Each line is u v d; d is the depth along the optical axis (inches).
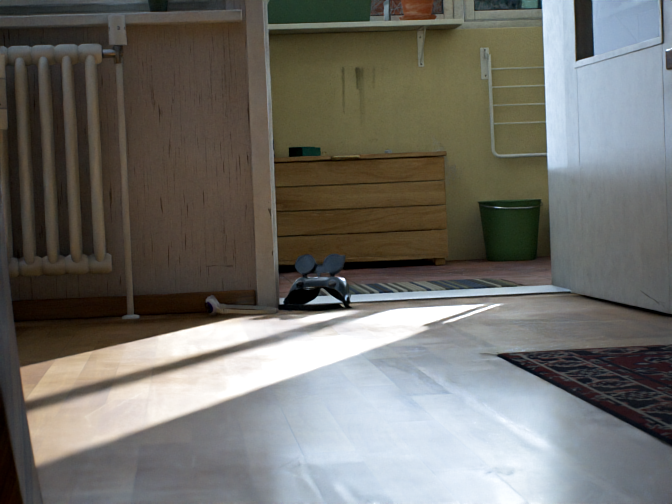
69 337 132.18
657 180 129.37
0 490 48.03
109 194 152.81
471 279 184.96
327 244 221.03
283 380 96.41
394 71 234.59
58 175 152.19
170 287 153.87
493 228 227.53
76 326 143.19
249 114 153.81
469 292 163.88
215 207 154.01
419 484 61.29
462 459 66.42
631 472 61.98
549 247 238.40
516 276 190.76
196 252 154.00
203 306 153.71
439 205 225.46
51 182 147.30
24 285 152.29
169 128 153.17
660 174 128.57
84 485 63.98
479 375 94.93
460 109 235.95
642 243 133.92
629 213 137.03
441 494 59.14
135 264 153.39
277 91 232.78
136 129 152.82
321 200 220.67
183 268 153.92
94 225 147.92
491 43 236.03
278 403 86.14
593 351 103.48
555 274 168.27
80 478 65.61
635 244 135.79
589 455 66.14
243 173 154.17
